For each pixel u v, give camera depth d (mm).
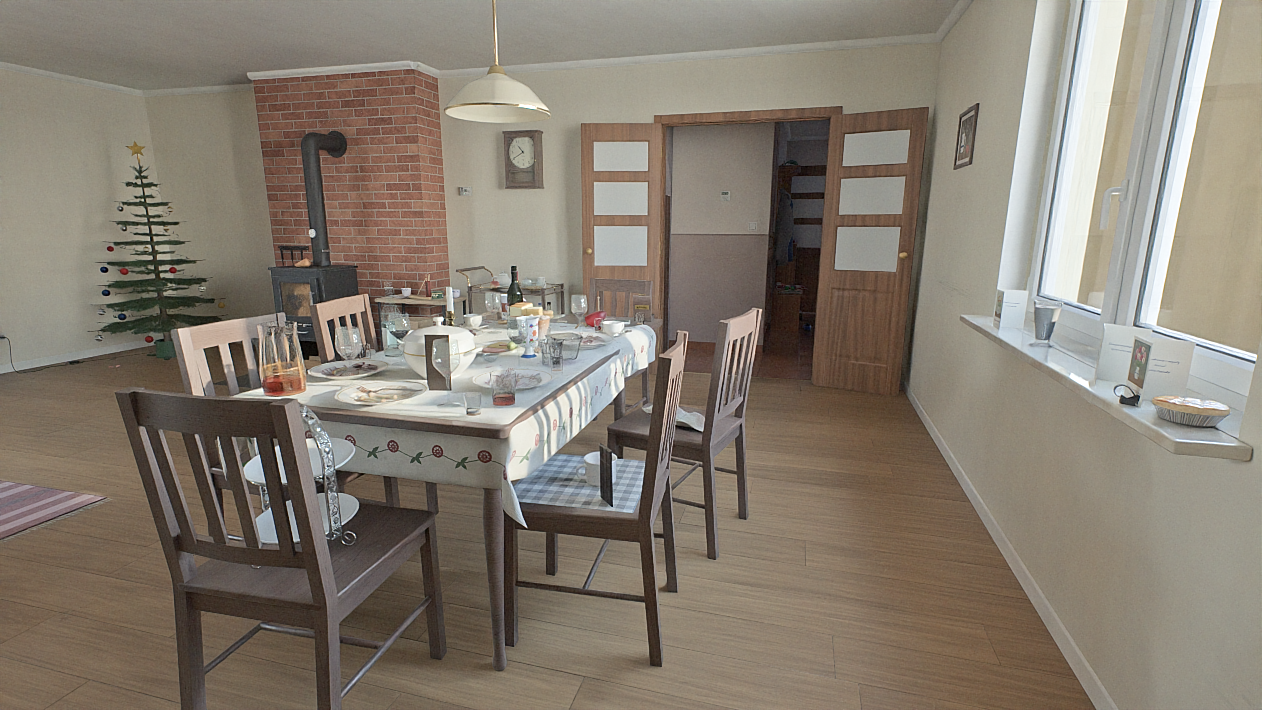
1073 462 1860
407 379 1984
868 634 1921
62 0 3614
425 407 1679
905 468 3211
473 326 2885
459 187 5398
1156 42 1762
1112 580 1606
